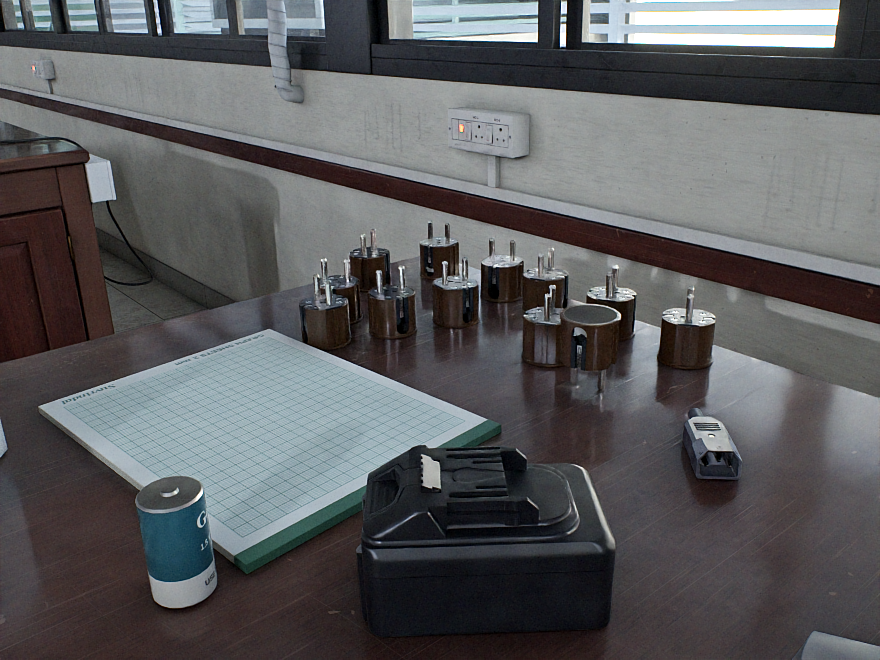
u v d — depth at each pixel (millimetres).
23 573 446
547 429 581
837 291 1343
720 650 381
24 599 426
